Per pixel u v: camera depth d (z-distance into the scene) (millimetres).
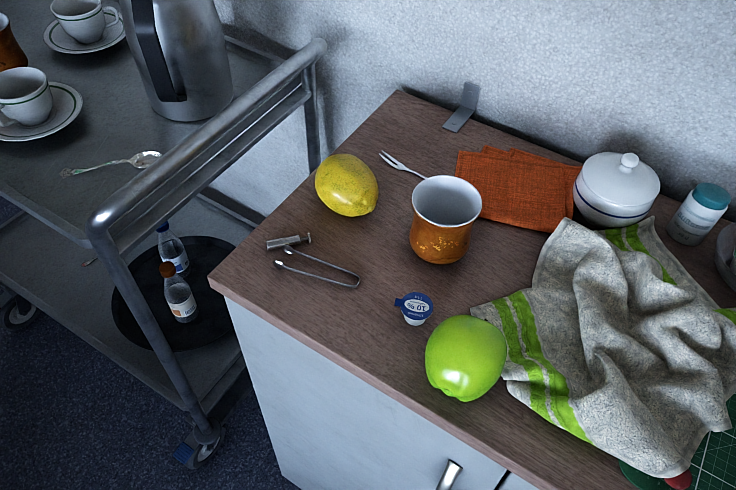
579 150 831
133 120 902
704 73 668
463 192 670
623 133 775
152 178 679
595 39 711
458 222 711
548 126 833
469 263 699
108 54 1012
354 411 730
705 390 548
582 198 710
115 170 830
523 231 734
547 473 544
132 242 758
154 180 681
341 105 1051
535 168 802
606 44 708
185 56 811
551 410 557
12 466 1384
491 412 580
